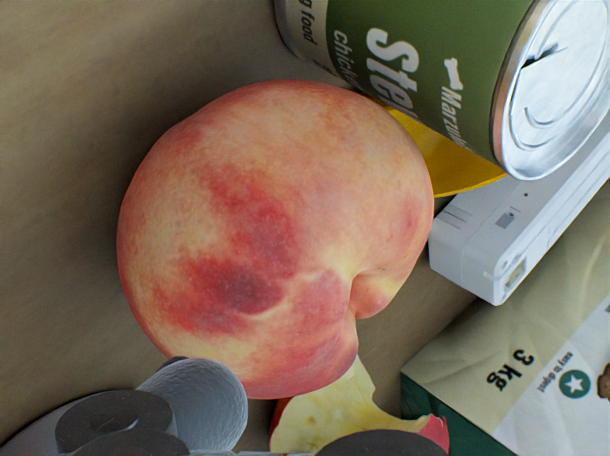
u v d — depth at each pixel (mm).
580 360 499
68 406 334
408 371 523
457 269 462
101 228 310
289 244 260
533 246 461
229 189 263
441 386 513
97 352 338
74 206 297
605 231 560
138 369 359
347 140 273
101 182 300
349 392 433
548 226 465
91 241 309
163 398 209
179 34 293
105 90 283
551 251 555
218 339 267
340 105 281
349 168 271
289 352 271
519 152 295
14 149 270
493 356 511
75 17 263
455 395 508
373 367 499
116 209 311
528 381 498
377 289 299
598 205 581
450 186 408
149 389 213
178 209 266
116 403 208
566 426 481
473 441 502
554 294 526
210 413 213
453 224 455
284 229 260
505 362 507
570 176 464
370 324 474
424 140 416
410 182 280
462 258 453
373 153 275
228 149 270
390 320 487
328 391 429
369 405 436
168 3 284
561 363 500
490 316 528
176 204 267
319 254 263
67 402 339
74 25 264
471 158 412
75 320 322
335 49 306
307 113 277
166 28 288
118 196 308
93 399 210
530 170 304
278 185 264
